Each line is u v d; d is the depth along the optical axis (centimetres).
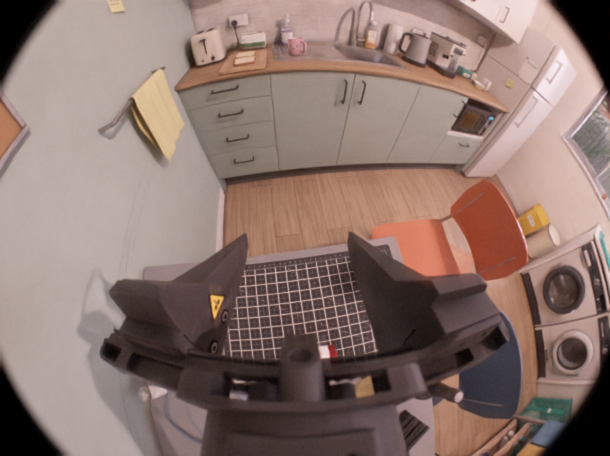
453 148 132.1
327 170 156.1
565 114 56.6
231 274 9.8
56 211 18.7
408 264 76.3
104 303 28.7
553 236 89.1
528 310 96.8
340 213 139.2
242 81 74.2
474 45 82.0
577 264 51.9
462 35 77.6
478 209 62.1
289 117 98.4
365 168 159.3
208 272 7.9
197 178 97.2
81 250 24.9
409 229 83.2
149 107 42.5
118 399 20.6
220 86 73.7
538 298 89.0
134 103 37.8
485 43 73.7
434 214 141.4
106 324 27.3
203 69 74.0
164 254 60.0
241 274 11.2
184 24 59.8
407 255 78.1
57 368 10.4
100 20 14.8
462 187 157.8
